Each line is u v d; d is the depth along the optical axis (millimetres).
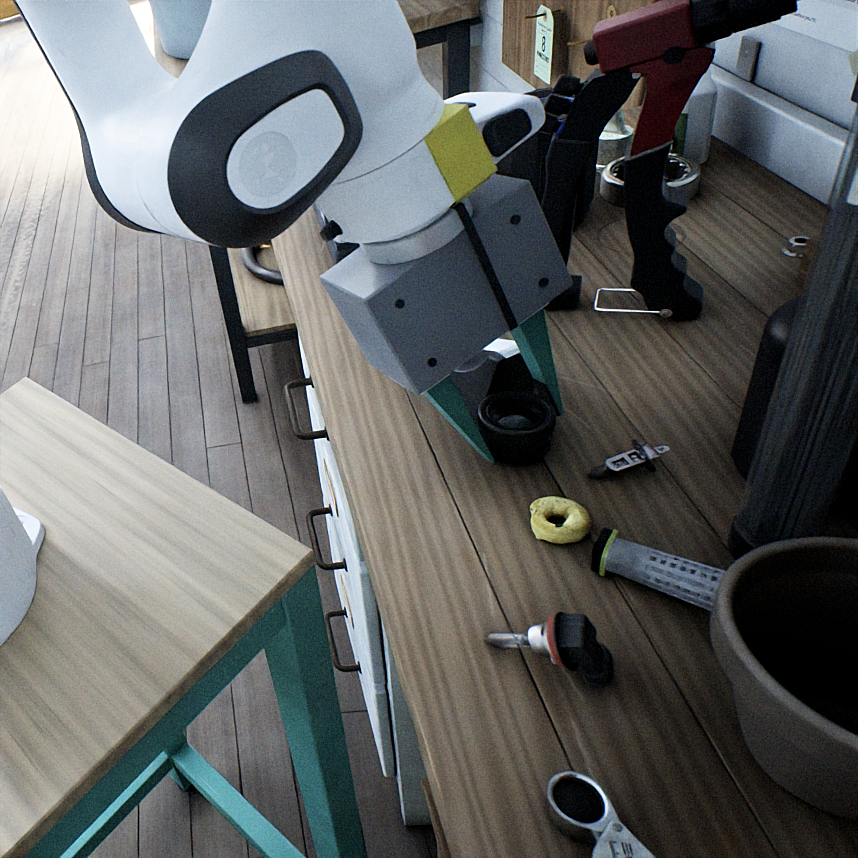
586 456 561
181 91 421
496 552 522
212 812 1284
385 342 496
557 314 685
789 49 727
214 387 2141
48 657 565
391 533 558
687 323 633
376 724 1093
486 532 536
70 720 521
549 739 425
